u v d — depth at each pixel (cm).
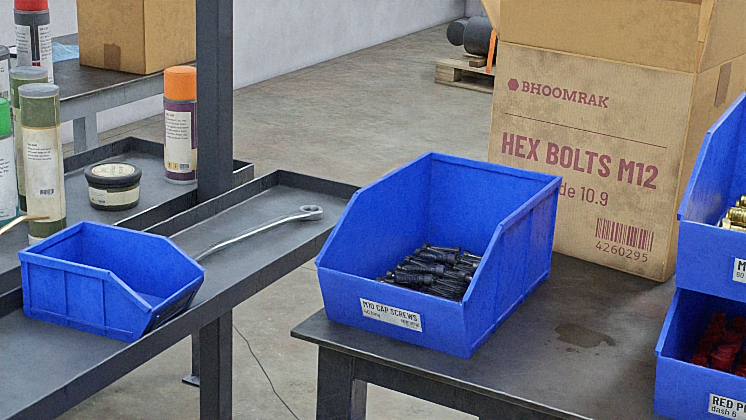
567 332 128.8
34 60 218.5
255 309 346.8
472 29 661.1
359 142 539.2
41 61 219.2
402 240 144.7
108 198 165.5
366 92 643.5
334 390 128.7
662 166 140.5
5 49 212.3
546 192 134.4
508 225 122.9
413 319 120.9
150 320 123.0
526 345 125.1
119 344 124.6
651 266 145.2
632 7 136.0
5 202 154.5
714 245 100.9
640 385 117.2
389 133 558.1
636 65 139.1
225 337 178.8
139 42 246.3
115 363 116.4
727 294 104.0
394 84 667.6
